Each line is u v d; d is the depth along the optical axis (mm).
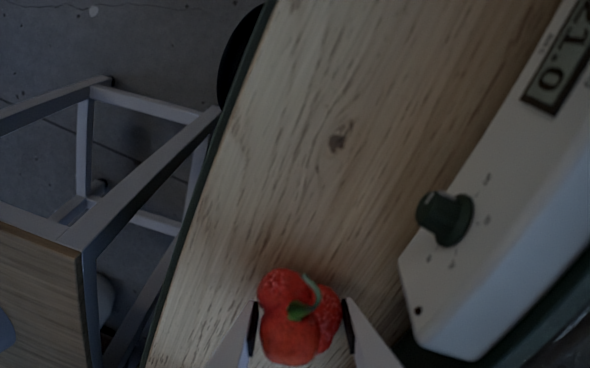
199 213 167
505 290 106
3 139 1109
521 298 107
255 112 143
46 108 715
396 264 172
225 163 155
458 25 122
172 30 922
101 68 980
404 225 162
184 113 886
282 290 152
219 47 936
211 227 170
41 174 1161
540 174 94
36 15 912
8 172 1170
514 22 118
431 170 149
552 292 105
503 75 128
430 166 148
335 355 205
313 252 172
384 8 122
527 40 121
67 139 1092
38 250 365
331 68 133
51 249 364
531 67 114
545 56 106
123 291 1378
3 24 926
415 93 135
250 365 215
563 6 105
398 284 177
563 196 90
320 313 156
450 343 118
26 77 1002
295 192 158
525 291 106
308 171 153
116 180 1147
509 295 107
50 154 1122
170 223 1053
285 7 125
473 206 121
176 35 927
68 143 1098
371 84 135
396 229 163
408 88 134
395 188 154
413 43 127
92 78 920
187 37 928
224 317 197
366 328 144
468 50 125
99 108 1037
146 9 898
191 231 172
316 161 151
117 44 946
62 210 943
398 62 130
